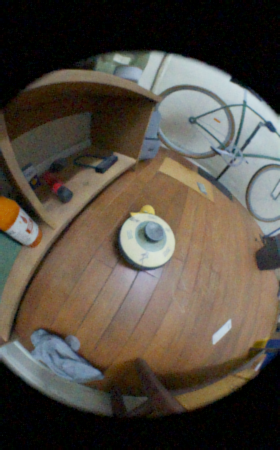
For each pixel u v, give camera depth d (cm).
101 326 25.9
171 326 29.8
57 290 27.2
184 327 30.1
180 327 29.9
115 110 29.0
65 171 37.6
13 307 12.9
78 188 34.9
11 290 15.0
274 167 25.2
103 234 39.4
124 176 56.0
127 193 50.6
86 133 45.1
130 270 36.2
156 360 22.1
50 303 24.4
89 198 34.9
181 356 23.4
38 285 25.5
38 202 16.9
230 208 75.1
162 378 16.7
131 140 42.2
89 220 40.4
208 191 73.0
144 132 36.4
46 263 29.6
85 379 9.4
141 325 28.6
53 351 11.7
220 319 33.0
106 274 33.8
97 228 39.8
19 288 16.6
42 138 24.2
